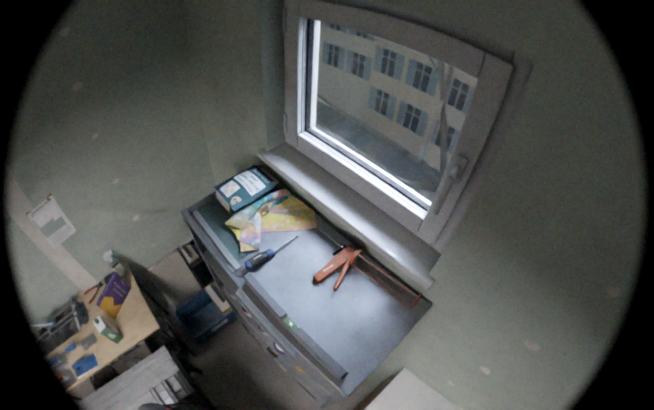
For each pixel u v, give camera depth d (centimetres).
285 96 98.6
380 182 87.0
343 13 60.3
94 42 79.3
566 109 31.7
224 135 135.3
